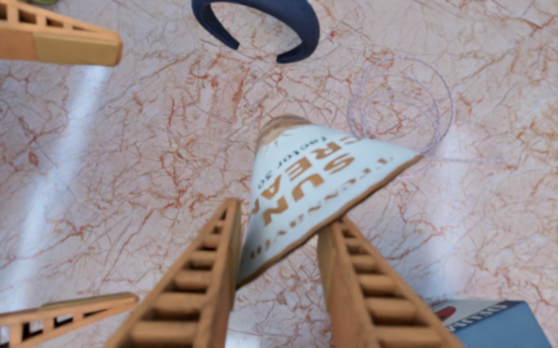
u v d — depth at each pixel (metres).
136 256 0.479
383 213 0.494
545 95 0.540
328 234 0.114
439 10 0.579
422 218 0.492
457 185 0.504
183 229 0.488
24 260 0.478
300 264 0.476
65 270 0.475
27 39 0.147
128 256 0.479
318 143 0.153
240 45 0.563
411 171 0.509
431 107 0.535
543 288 0.468
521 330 0.318
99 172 0.509
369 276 0.094
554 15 0.576
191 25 0.572
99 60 0.166
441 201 0.498
